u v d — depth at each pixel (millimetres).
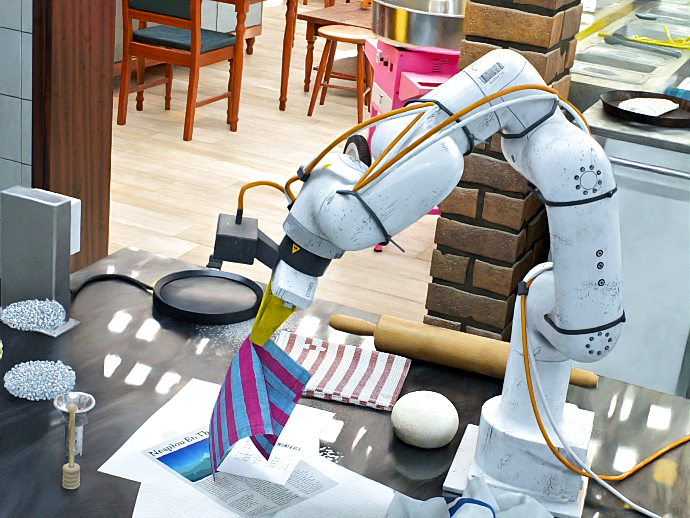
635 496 1556
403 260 4687
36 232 1781
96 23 3704
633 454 1658
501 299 3196
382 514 1458
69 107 3680
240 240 1344
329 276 4459
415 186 1290
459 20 4354
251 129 6205
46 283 1803
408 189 1289
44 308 1732
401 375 1796
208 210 4997
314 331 1926
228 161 5655
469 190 3138
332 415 1674
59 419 1592
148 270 2090
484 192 3128
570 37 3148
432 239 4941
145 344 1823
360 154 4775
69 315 1891
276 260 1380
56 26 3527
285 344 1849
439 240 3213
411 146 1234
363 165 1349
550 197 1302
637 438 1702
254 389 1411
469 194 3141
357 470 1547
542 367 1482
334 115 6635
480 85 1328
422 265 4657
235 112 6093
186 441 1568
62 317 1721
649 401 1814
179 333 1870
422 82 4342
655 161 2805
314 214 1333
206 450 1553
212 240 4682
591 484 1573
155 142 5822
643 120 2895
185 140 5891
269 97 6864
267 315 1391
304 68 7646
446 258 3222
